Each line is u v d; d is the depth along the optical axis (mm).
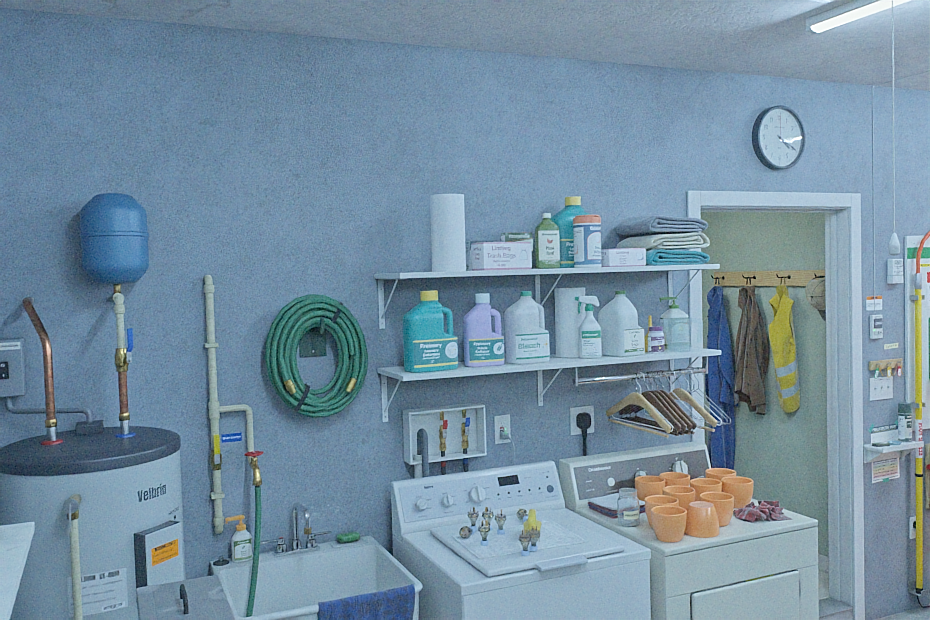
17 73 2656
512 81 3365
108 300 2781
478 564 2599
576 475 3287
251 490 2988
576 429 3524
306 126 3033
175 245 2862
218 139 2910
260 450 2997
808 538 3002
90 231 2591
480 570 2580
